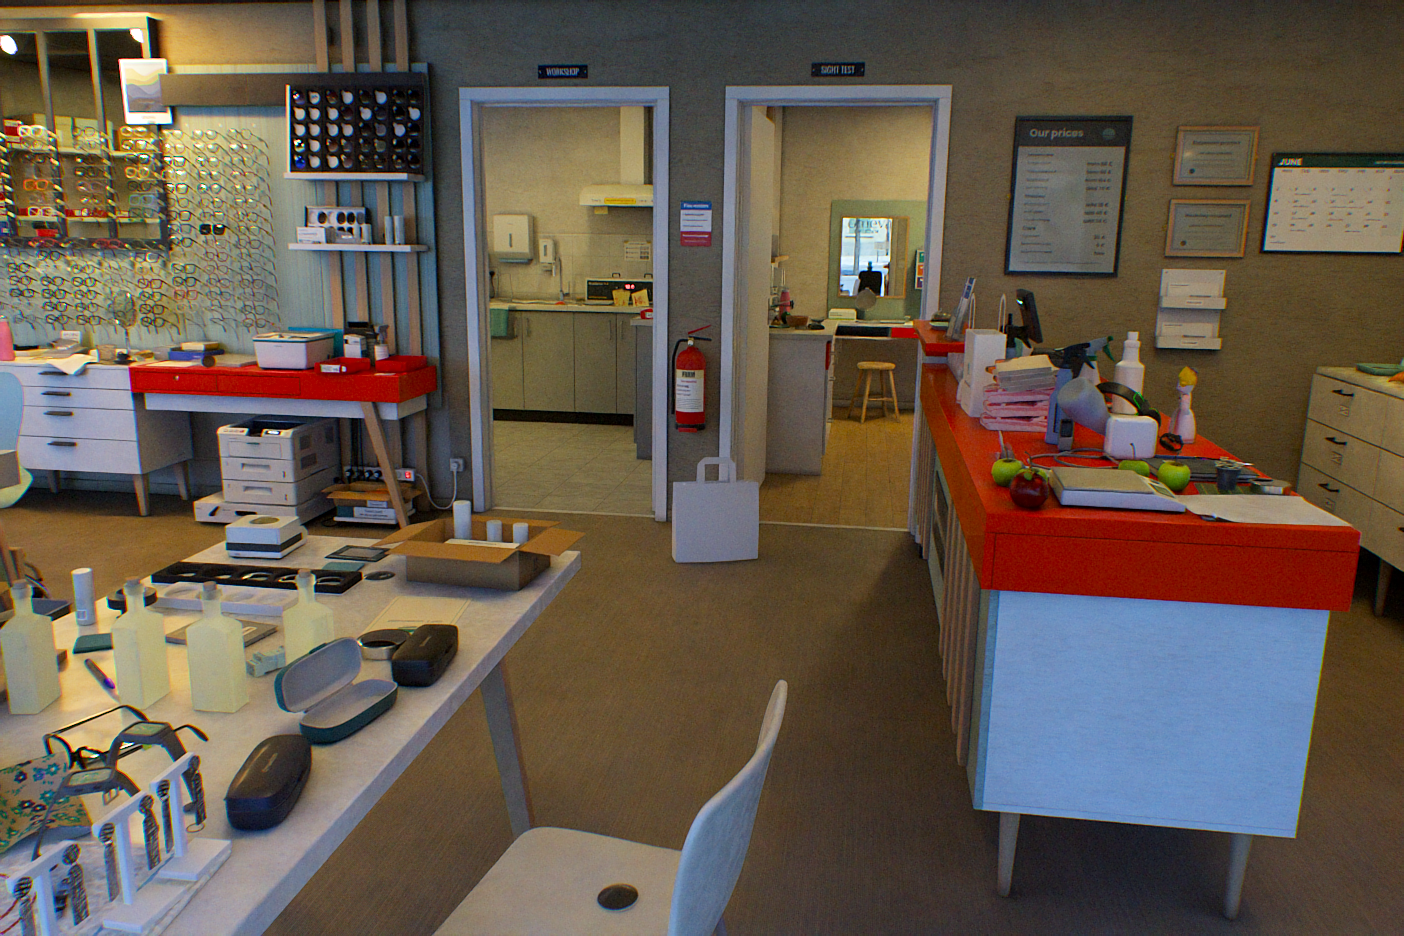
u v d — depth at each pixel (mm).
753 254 5336
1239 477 2386
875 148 8579
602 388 7929
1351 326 4699
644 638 3817
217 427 5639
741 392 5330
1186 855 2518
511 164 8299
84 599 1830
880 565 4706
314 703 1481
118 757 1306
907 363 8913
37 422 5262
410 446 5497
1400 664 3683
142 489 5291
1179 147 4631
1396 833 2626
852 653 3708
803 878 2406
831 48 4772
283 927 2210
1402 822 2676
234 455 5072
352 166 5047
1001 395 2986
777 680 3474
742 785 1295
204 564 2119
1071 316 4867
